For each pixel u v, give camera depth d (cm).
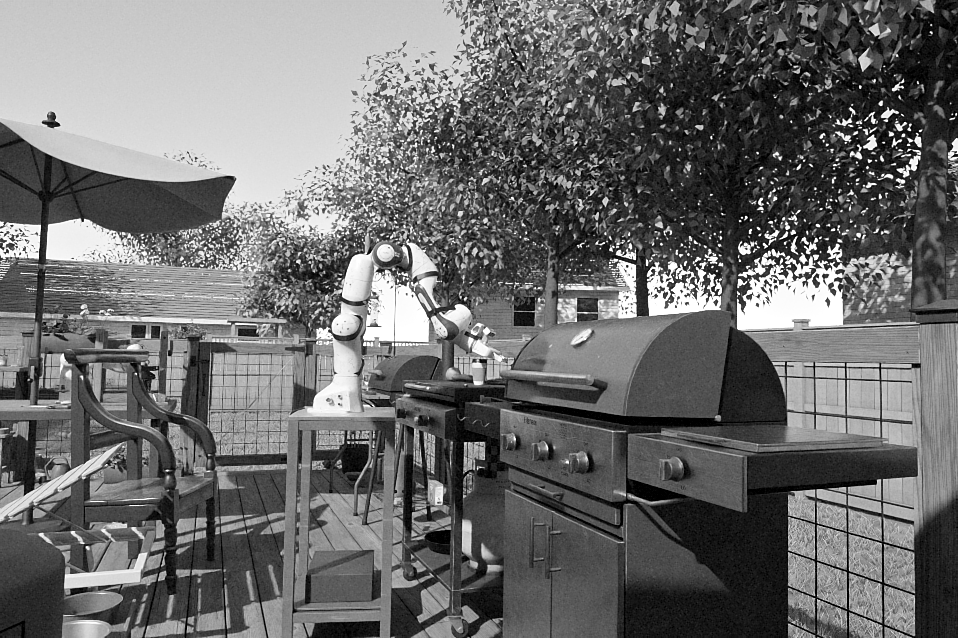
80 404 292.8
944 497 148.9
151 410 343.9
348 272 266.9
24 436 535.8
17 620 91.4
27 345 539.7
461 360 1756.1
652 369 155.2
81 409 292.6
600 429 157.5
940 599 148.7
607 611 155.0
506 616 206.0
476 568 273.0
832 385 705.3
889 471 131.9
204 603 282.4
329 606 242.7
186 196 419.4
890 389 644.4
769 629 166.9
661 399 155.8
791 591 427.5
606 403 160.0
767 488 124.5
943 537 148.7
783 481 121.5
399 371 377.6
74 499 290.2
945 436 149.4
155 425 373.7
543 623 183.6
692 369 159.5
